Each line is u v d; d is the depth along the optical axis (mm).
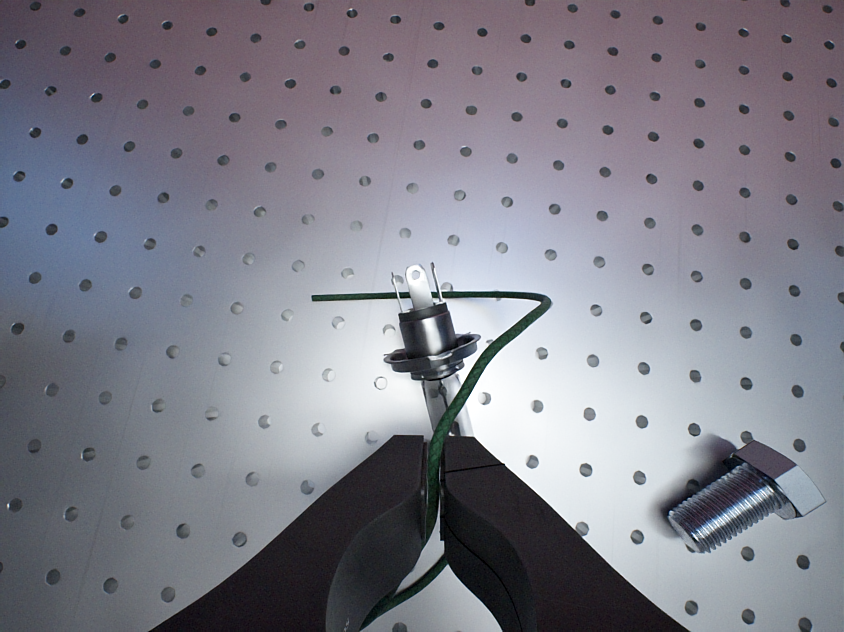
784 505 148
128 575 159
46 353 174
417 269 145
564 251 189
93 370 173
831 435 175
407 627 158
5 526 161
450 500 79
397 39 208
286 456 169
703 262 189
